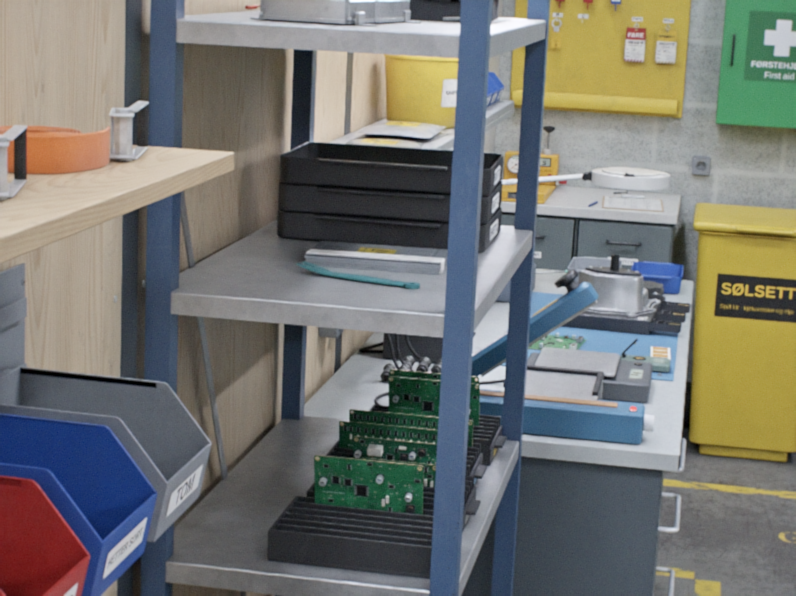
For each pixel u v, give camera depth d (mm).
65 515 1478
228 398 2744
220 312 2217
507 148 6678
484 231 2629
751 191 6531
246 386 2851
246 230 2768
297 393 3028
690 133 6533
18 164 1457
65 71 1933
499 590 3027
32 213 1299
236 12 2496
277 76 2884
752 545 5244
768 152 6491
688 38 6466
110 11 2061
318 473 2418
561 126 6622
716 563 5067
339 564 2303
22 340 1853
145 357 2247
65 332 2001
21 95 1814
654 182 3843
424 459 2587
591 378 3268
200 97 2456
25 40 1813
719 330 6059
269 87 2837
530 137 2861
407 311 2172
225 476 2675
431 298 2263
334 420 3044
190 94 2407
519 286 2913
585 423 3053
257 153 2796
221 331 2670
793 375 6046
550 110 6618
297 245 2630
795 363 6034
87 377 1804
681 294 4511
